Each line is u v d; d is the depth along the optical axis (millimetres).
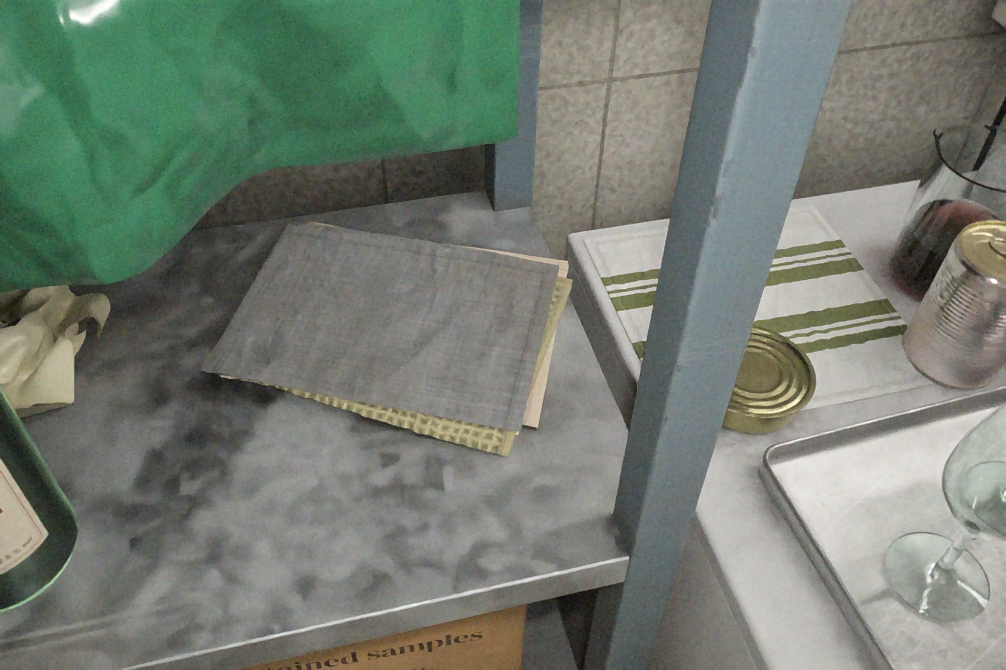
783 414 653
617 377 766
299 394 624
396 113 284
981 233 677
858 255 822
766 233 373
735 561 605
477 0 263
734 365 433
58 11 225
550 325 671
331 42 259
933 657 558
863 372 723
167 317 687
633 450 508
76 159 248
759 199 358
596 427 621
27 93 233
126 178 259
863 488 644
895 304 779
